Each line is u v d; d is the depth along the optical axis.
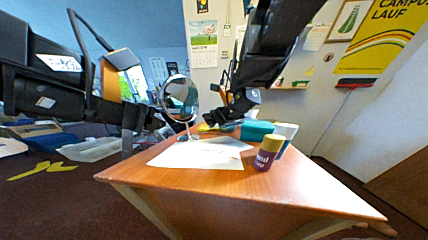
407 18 0.739
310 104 1.153
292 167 0.222
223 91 0.273
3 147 1.161
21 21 0.091
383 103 0.964
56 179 1.003
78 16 0.116
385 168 0.895
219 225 0.313
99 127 2.946
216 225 0.318
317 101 1.126
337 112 1.094
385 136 0.921
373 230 0.662
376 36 0.806
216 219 0.286
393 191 0.811
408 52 0.830
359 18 0.763
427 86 0.750
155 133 1.077
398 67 0.887
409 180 0.747
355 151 1.127
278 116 1.284
